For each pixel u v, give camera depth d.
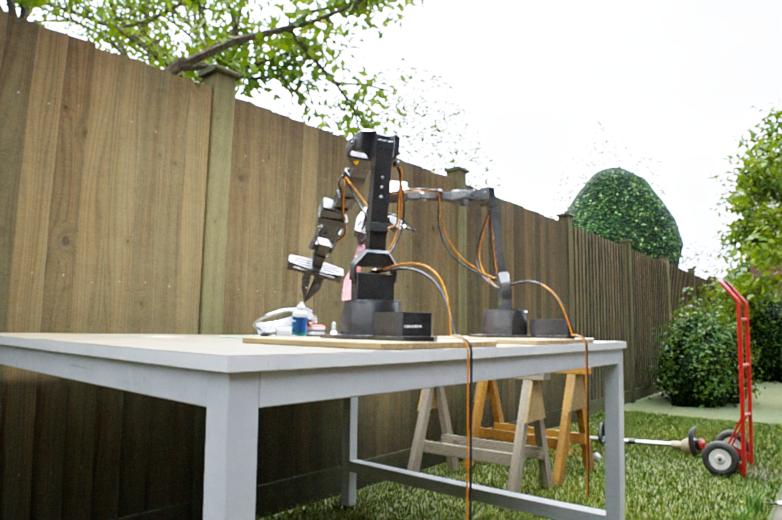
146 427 2.000
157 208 2.091
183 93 2.206
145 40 7.982
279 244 2.539
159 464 2.032
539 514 1.948
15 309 1.705
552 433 3.350
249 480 0.720
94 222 1.910
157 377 0.822
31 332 1.730
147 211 2.064
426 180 3.470
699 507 2.502
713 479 3.000
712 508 2.485
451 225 3.658
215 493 0.703
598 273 5.774
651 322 7.216
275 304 2.501
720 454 3.107
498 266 1.661
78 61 1.894
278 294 2.516
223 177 2.304
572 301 5.102
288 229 2.593
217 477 0.703
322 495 2.636
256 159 2.476
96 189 1.922
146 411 2.005
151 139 2.093
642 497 2.692
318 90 6.043
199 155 2.248
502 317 1.602
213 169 2.269
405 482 2.332
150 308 2.045
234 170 2.384
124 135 2.013
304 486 2.555
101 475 1.870
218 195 2.281
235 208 2.374
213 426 0.719
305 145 2.710
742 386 3.121
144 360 0.832
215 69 2.295
